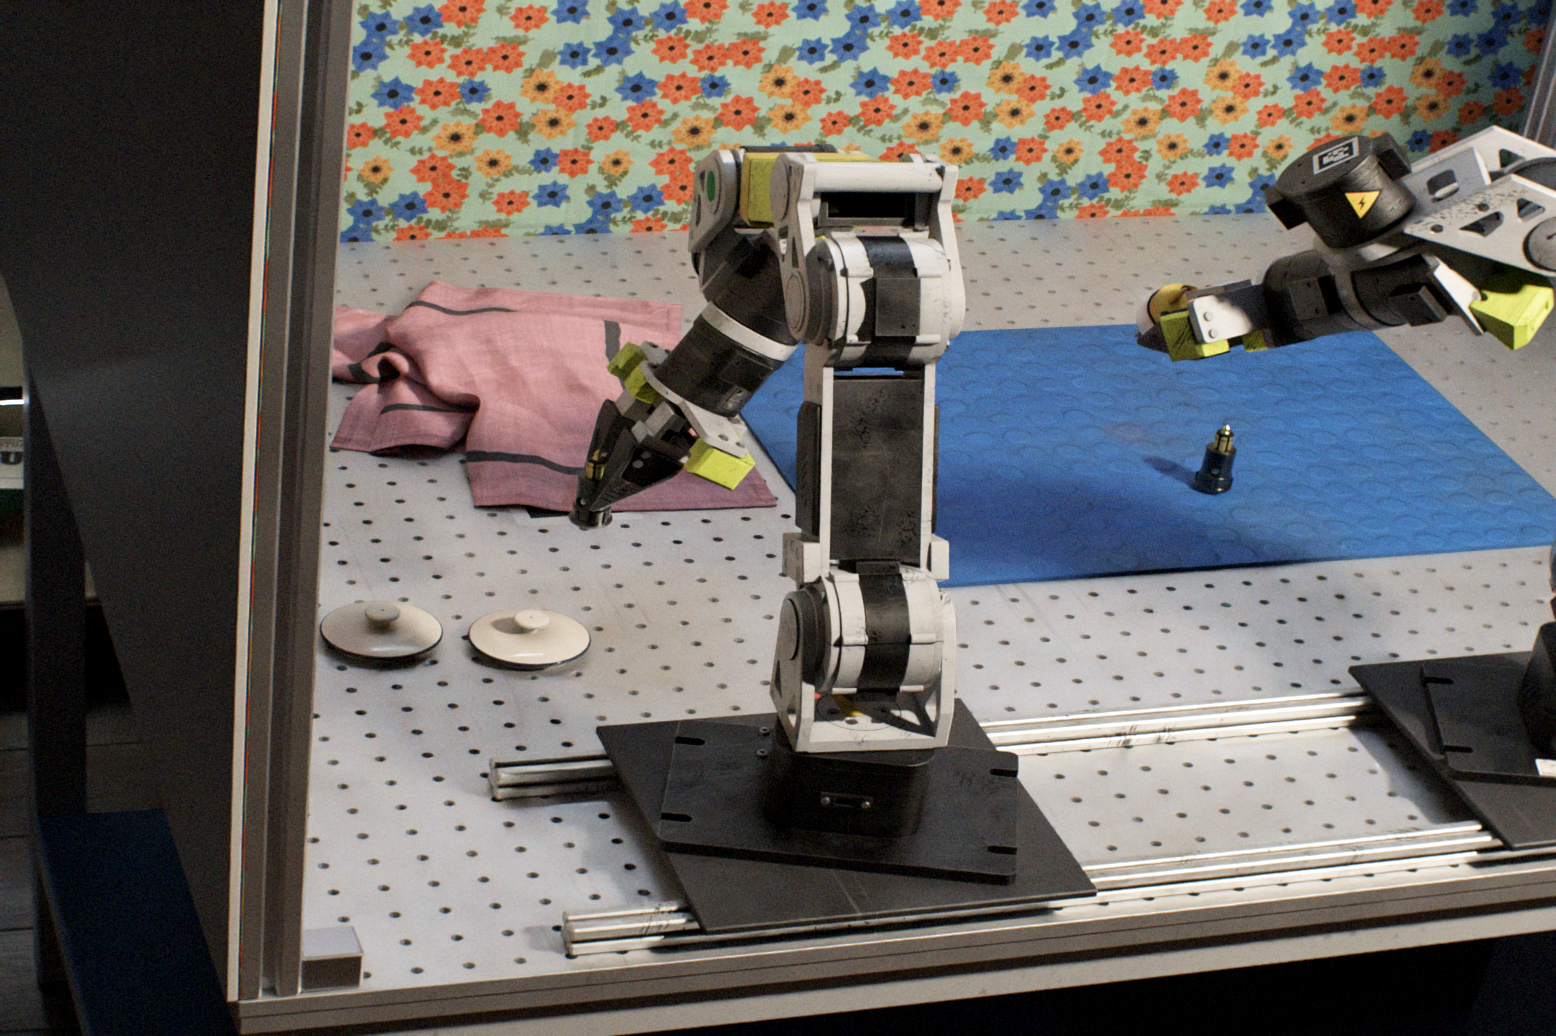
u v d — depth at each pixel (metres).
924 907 1.679
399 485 2.087
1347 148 1.686
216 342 1.438
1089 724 1.867
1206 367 2.354
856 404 1.667
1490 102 2.638
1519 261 1.671
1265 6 2.520
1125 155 2.569
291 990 1.596
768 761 1.776
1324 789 1.862
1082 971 1.764
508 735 1.834
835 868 1.703
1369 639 2.024
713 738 1.792
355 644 1.887
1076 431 2.240
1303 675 1.977
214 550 1.491
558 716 1.857
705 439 1.820
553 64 2.377
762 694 1.899
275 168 1.319
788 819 1.715
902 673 1.673
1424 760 1.900
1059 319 2.414
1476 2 2.573
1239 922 1.761
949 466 2.175
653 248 2.461
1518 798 1.826
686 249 2.465
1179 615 2.029
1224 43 2.531
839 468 1.670
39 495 2.419
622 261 2.434
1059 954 1.750
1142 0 2.485
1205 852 1.759
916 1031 2.459
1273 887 1.767
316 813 1.745
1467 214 1.657
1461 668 1.938
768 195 1.742
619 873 1.722
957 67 2.476
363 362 2.197
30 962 2.765
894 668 1.669
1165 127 2.563
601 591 1.989
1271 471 2.213
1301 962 2.453
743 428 1.879
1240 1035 2.485
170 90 1.512
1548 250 1.664
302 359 1.386
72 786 2.593
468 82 2.366
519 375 2.186
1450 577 2.108
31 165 2.091
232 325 1.395
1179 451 2.227
